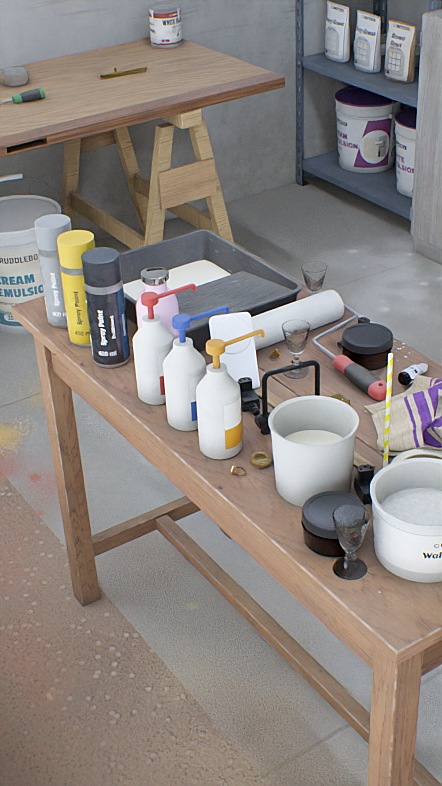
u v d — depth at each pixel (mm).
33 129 3083
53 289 1998
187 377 1683
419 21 4259
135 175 3974
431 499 1467
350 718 2012
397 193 4184
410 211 3878
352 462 1559
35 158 3880
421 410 1692
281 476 1558
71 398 2216
